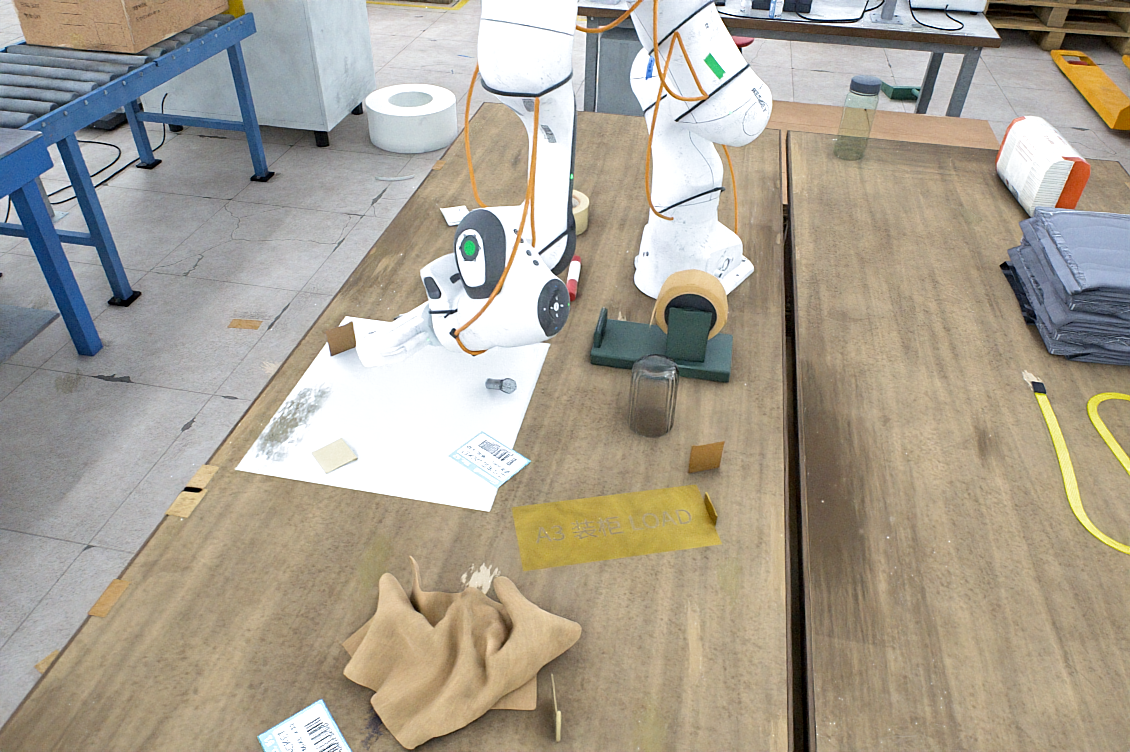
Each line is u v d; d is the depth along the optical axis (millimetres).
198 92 3579
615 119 2028
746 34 2815
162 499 2022
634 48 2914
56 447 2157
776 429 1147
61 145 2354
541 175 1077
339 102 3634
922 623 903
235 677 835
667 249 1349
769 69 4651
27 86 2473
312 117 3546
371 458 1085
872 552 979
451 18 5308
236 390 2353
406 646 816
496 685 786
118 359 2454
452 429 1132
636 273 1438
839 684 843
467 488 1046
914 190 1751
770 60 4777
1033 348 1310
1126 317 1228
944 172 1826
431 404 1172
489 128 1967
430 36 4999
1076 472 1092
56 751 772
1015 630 898
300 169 3503
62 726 791
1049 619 910
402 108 3615
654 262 1376
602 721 806
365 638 816
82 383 2363
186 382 2377
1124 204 1720
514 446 1109
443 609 849
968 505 1042
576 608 908
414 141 3625
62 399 2307
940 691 839
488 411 1163
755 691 835
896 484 1068
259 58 3427
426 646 791
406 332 1087
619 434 1132
